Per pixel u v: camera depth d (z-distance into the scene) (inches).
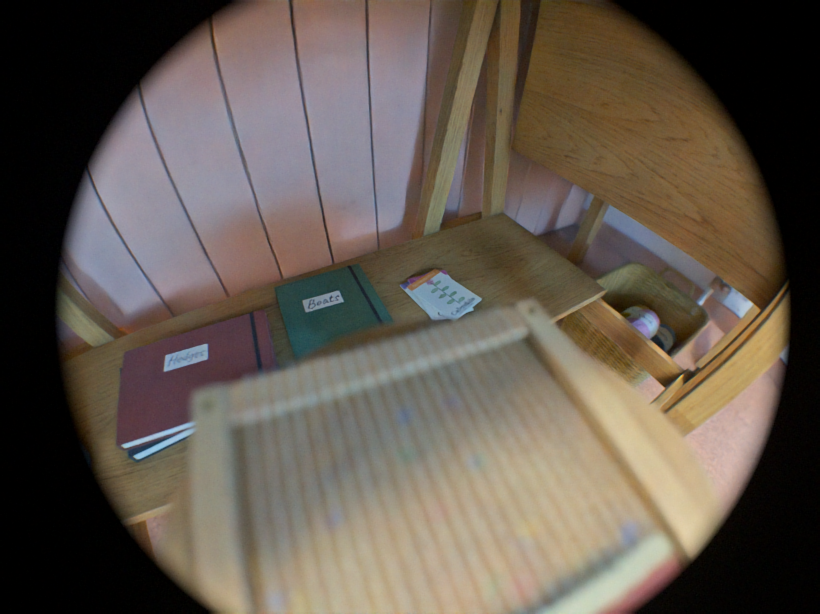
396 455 6.40
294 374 7.03
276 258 26.88
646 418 7.12
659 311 32.57
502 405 7.25
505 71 20.72
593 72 17.27
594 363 8.15
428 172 24.76
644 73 14.80
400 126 24.53
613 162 18.69
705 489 5.93
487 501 5.43
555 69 19.29
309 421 6.78
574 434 6.84
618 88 16.46
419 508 5.75
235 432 6.49
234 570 4.45
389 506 5.75
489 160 26.51
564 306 22.48
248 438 6.43
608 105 17.43
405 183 28.45
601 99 17.63
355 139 23.41
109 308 21.22
